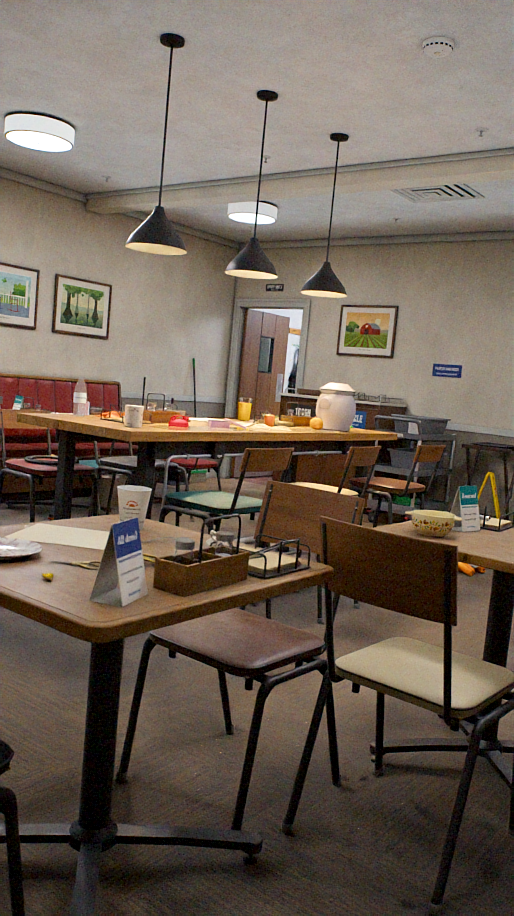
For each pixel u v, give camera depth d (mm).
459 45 3489
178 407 8620
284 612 4052
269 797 2230
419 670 2013
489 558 2171
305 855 1971
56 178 6714
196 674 3099
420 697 1894
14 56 4094
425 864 1980
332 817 2157
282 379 9778
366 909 1787
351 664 2049
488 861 2018
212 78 4143
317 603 3929
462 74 3796
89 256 7386
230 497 3456
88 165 6179
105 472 5612
